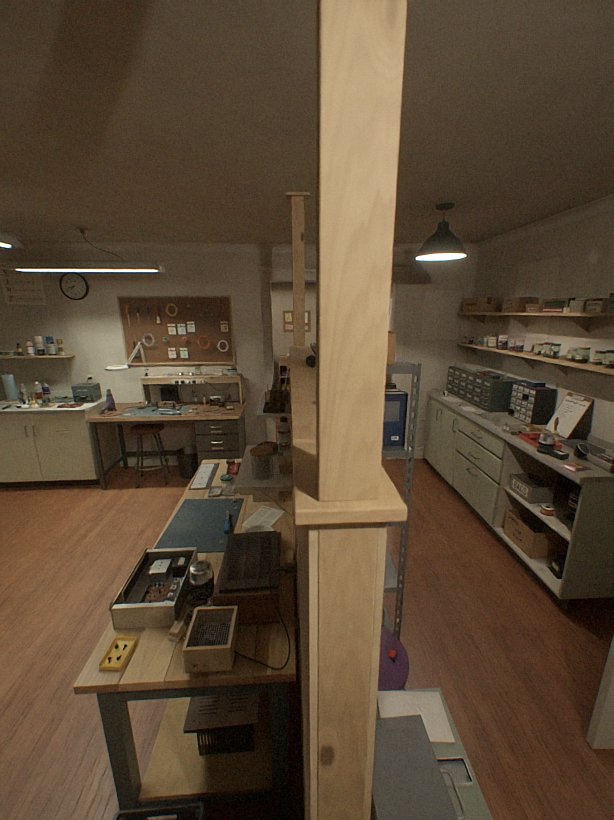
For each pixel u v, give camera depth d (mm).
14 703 1696
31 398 3816
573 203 2360
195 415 3538
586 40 935
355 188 347
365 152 339
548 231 2808
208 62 999
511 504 2766
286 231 3098
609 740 1486
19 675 1824
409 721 1044
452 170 1776
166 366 3979
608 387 2307
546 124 1349
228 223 2807
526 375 3092
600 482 1946
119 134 1400
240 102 1188
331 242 359
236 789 1229
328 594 473
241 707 1358
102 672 1048
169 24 869
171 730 1400
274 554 1327
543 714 1634
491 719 1613
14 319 3769
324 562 460
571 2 820
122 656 1091
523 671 1824
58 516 3223
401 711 1207
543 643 1975
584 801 1352
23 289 3695
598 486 1951
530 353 2888
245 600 1165
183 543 1614
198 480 2208
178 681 1025
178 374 3970
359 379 398
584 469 2010
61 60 994
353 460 424
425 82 1092
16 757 1494
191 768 1285
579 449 2144
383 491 461
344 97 327
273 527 1734
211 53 965
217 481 2206
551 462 2130
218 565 1478
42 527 3061
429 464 4239
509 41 932
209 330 3880
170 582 1384
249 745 1324
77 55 974
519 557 2599
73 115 1267
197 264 3717
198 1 806
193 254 3690
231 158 1618
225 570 1248
